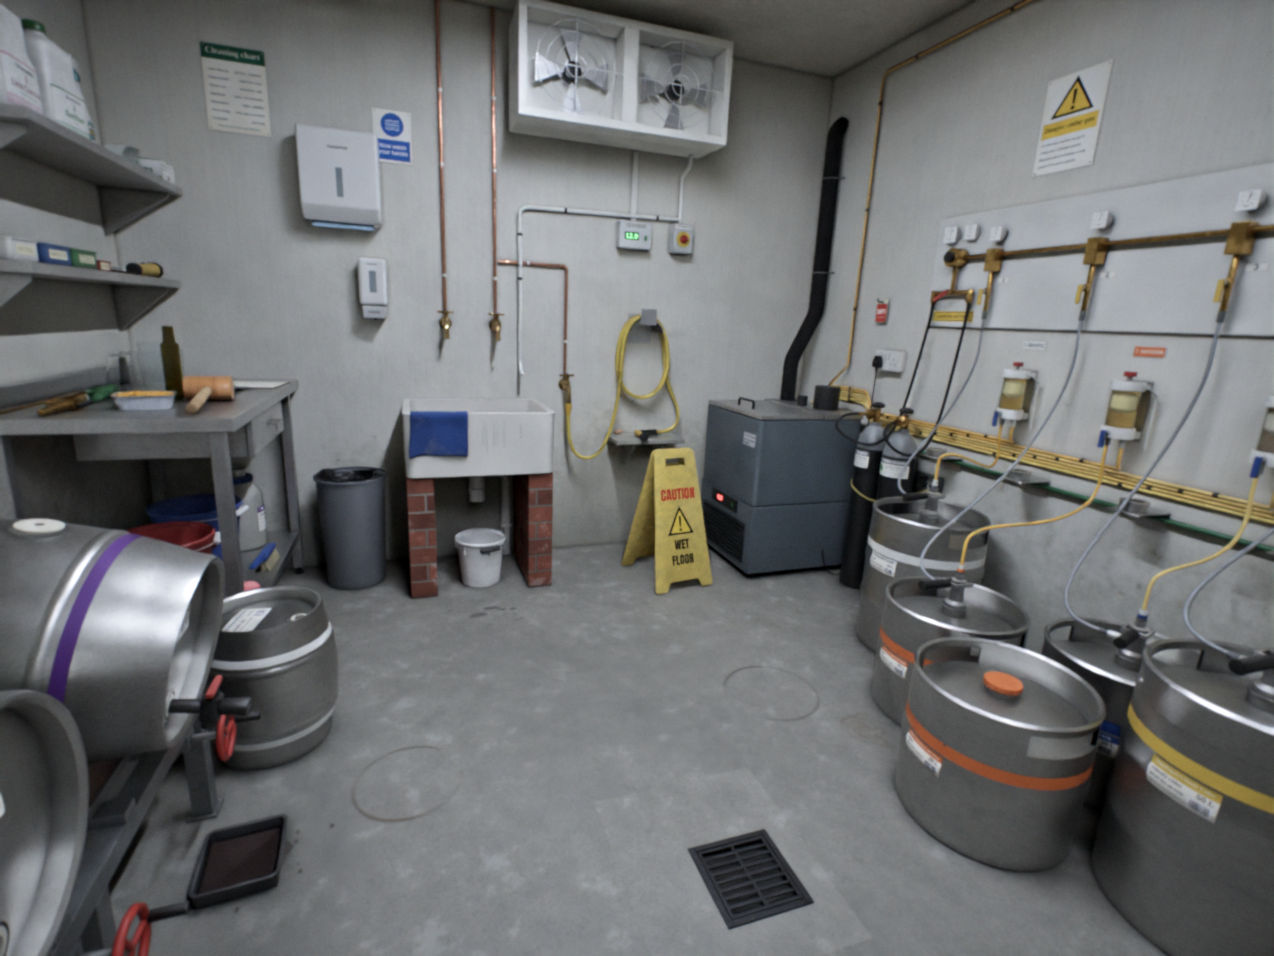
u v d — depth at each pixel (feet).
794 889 4.337
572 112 8.330
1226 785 3.671
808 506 9.653
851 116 9.899
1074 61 6.580
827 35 8.784
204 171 7.836
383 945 3.839
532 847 4.596
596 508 10.690
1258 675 4.435
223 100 7.724
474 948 3.846
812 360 11.102
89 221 7.101
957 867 4.592
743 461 9.541
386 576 9.150
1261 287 5.158
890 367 9.101
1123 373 6.235
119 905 4.015
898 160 8.987
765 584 9.484
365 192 8.098
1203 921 3.829
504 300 9.390
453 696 6.362
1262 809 3.566
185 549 3.796
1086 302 6.414
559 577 9.394
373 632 7.548
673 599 8.825
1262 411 5.221
